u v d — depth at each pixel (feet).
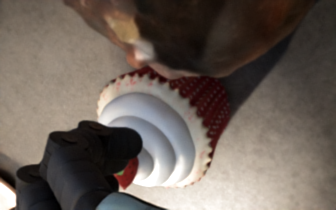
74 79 1.377
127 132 0.805
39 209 0.719
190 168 1.138
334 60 1.027
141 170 1.107
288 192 1.232
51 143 0.713
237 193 1.307
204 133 1.096
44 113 1.497
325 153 1.136
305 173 1.185
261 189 1.265
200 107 1.103
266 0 0.730
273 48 1.074
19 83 1.484
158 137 1.084
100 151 0.766
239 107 1.181
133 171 1.085
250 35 0.769
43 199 0.735
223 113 1.177
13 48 1.427
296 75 1.079
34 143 1.583
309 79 1.070
